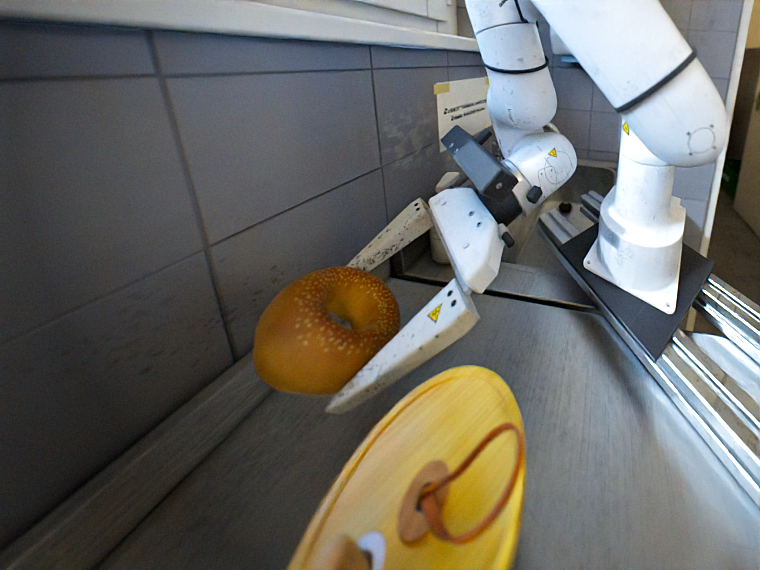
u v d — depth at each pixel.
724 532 0.168
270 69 0.222
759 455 0.179
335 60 0.274
